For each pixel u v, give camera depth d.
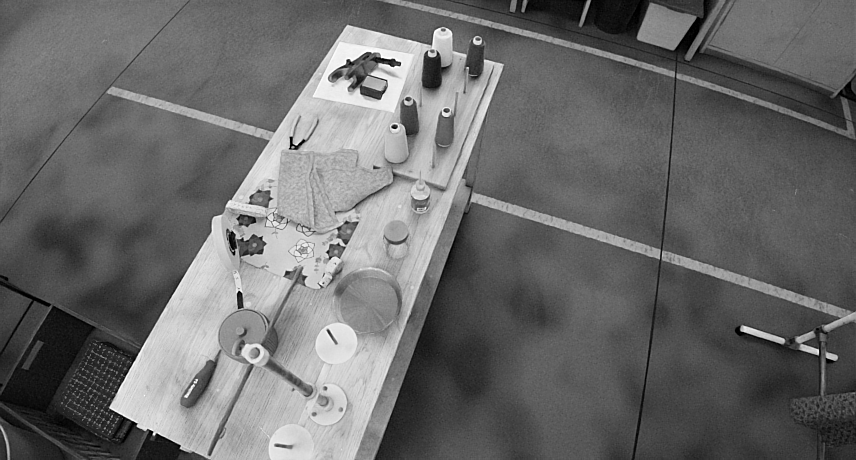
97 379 1.571
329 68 1.343
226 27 2.608
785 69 2.484
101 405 1.526
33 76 2.421
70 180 2.078
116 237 1.941
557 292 1.878
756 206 2.109
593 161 2.203
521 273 1.914
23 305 1.773
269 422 0.882
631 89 2.445
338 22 2.639
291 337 0.964
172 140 2.201
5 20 2.697
